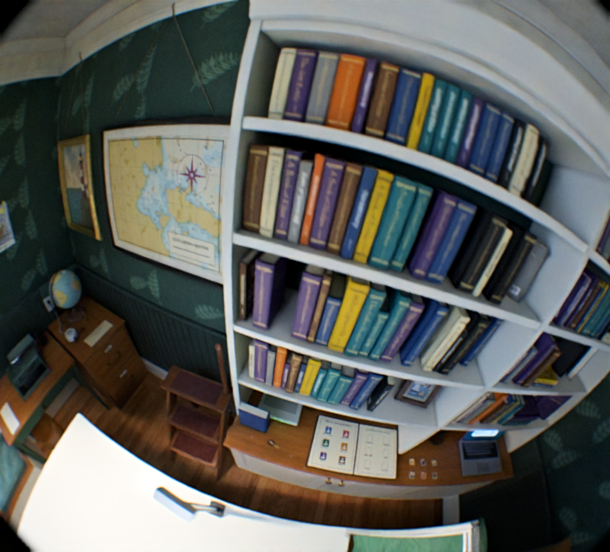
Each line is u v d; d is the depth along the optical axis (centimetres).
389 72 28.4
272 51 32.6
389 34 23.0
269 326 64.6
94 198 86.3
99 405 123.0
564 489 31.4
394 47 25.2
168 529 37.6
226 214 45.0
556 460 48.8
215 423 117.4
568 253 35.8
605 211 23.2
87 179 78.4
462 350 53.4
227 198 43.2
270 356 68.2
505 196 31.7
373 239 44.6
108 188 81.6
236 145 37.4
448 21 17.1
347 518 104.2
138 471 52.6
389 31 22.7
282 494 115.7
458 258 47.9
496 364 55.1
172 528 38.6
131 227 90.2
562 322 41.5
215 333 109.9
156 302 113.9
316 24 24.1
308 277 51.9
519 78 19.1
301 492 119.3
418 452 90.9
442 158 34.4
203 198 75.7
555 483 39.5
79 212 94.9
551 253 42.3
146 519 37.1
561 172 37.7
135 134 66.1
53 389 71.6
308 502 113.1
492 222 37.1
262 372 75.1
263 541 44.8
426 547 22.4
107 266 111.7
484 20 13.8
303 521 99.8
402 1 16.7
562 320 41.0
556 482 39.4
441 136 32.0
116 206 86.1
